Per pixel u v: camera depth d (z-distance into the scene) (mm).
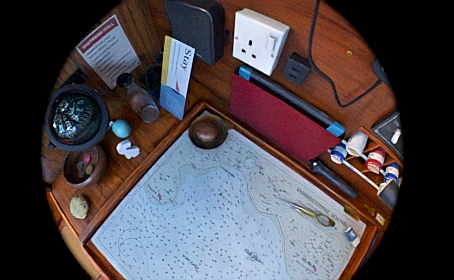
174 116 492
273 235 383
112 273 346
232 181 426
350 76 216
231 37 303
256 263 362
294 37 227
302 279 346
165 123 484
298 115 316
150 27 415
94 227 371
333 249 368
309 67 236
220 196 414
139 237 379
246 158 448
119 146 376
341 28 171
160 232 384
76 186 365
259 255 368
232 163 443
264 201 410
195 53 352
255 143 464
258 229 388
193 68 482
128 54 416
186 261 363
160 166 439
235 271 356
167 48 378
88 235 364
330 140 308
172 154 451
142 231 384
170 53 381
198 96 517
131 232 382
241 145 460
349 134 298
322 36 199
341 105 244
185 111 498
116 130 432
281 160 447
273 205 407
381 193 160
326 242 374
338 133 289
